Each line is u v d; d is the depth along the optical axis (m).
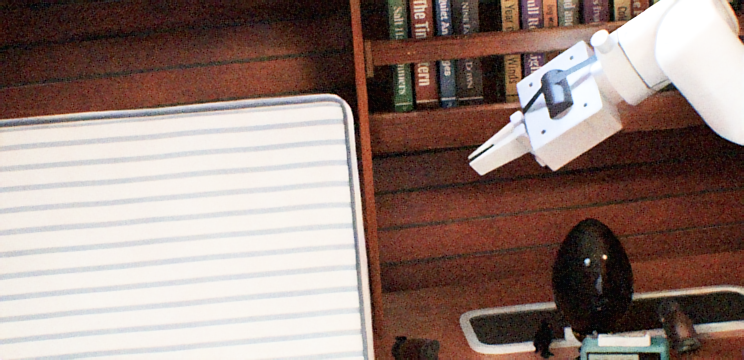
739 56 1.651
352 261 1.753
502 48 2.249
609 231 2.114
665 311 2.180
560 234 2.541
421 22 2.272
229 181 1.751
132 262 1.737
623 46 1.734
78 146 1.755
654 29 1.720
